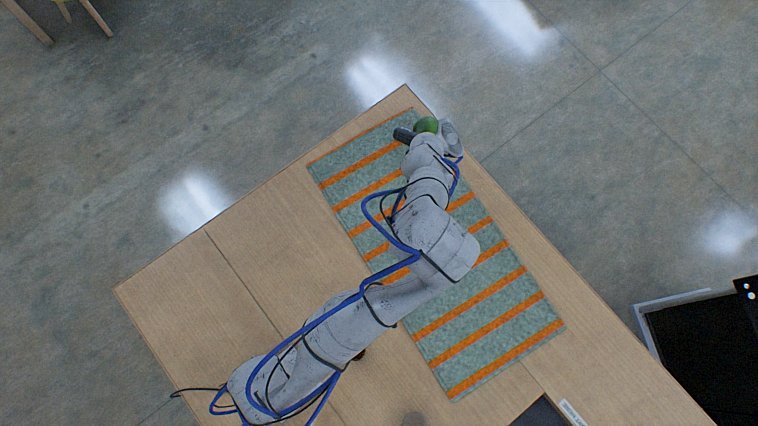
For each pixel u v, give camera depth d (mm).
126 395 2009
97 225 2200
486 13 2519
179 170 2273
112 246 2175
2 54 2427
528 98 2391
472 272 1242
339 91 2391
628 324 2105
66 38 2455
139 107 2357
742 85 2420
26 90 2375
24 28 2467
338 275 1241
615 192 2265
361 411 1156
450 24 2499
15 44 2442
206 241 1262
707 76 2432
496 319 1212
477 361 1184
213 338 1197
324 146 1336
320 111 2361
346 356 766
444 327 1205
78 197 2234
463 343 1195
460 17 2511
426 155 953
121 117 2342
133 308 1214
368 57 2443
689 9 2536
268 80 2403
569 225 2221
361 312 733
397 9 2520
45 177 2258
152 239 2185
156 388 2018
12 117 2337
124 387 2018
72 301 2109
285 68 2422
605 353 1196
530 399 1166
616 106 2383
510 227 1279
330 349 755
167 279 1234
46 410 1992
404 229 663
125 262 2156
